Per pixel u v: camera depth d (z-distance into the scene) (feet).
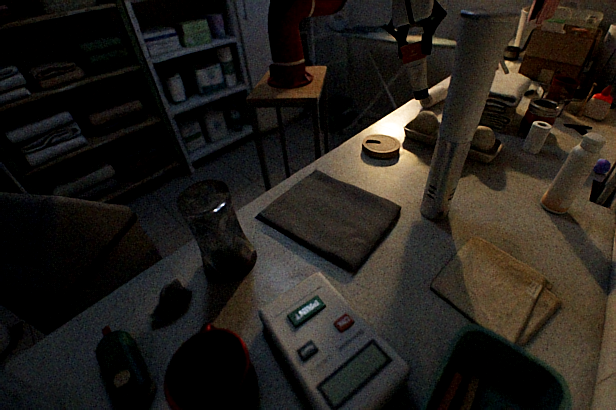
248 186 6.950
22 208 2.367
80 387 1.116
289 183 2.143
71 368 1.173
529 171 2.187
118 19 6.001
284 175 7.254
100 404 1.071
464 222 1.789
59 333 1.292
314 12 3.331
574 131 2.677
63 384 1.122
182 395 0.972
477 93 1.264
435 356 1.196
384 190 2.050
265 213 1.849
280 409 1.065
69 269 2.499
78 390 1.107
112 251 2.985
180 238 5.709
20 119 4.885
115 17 5.943
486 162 2.262
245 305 1.401
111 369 1.090
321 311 1.229
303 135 8.833
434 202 1.726
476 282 1.437
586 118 2.897
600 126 2.758
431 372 1.149
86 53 4.820
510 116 2.576
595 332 1.234
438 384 1.041
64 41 5.455
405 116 2.968
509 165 2.253
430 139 2.455
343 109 8.615
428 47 1.975
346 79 9.337
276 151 8.156
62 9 4.395
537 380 0.976
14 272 2.381
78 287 2.574
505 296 1.372
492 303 1.352
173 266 1.588
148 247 3.539
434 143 2.455
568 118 2.896
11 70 4.189
